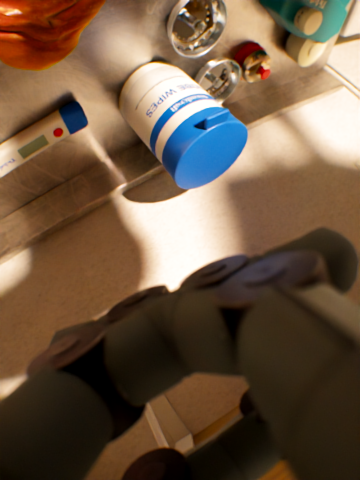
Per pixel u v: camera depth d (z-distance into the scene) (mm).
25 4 172
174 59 346
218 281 56
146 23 281
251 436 61
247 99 492
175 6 262
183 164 307
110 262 400
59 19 195
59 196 412
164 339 52
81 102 326
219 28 310
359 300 382
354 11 470
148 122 320
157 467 59
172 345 52
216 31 314
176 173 316
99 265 399
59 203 407
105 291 385
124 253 405
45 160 367
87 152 402
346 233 420
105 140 403
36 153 327
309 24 320
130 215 427
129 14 262
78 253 405
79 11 198
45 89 283
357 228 424
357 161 468
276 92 502
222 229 420
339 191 449
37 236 391
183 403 334
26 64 221
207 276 61
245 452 59
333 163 471
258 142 483
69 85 297
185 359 50
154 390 51
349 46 629
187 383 343
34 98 284
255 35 377
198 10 286
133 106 331
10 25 176
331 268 52
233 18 332
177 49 307
